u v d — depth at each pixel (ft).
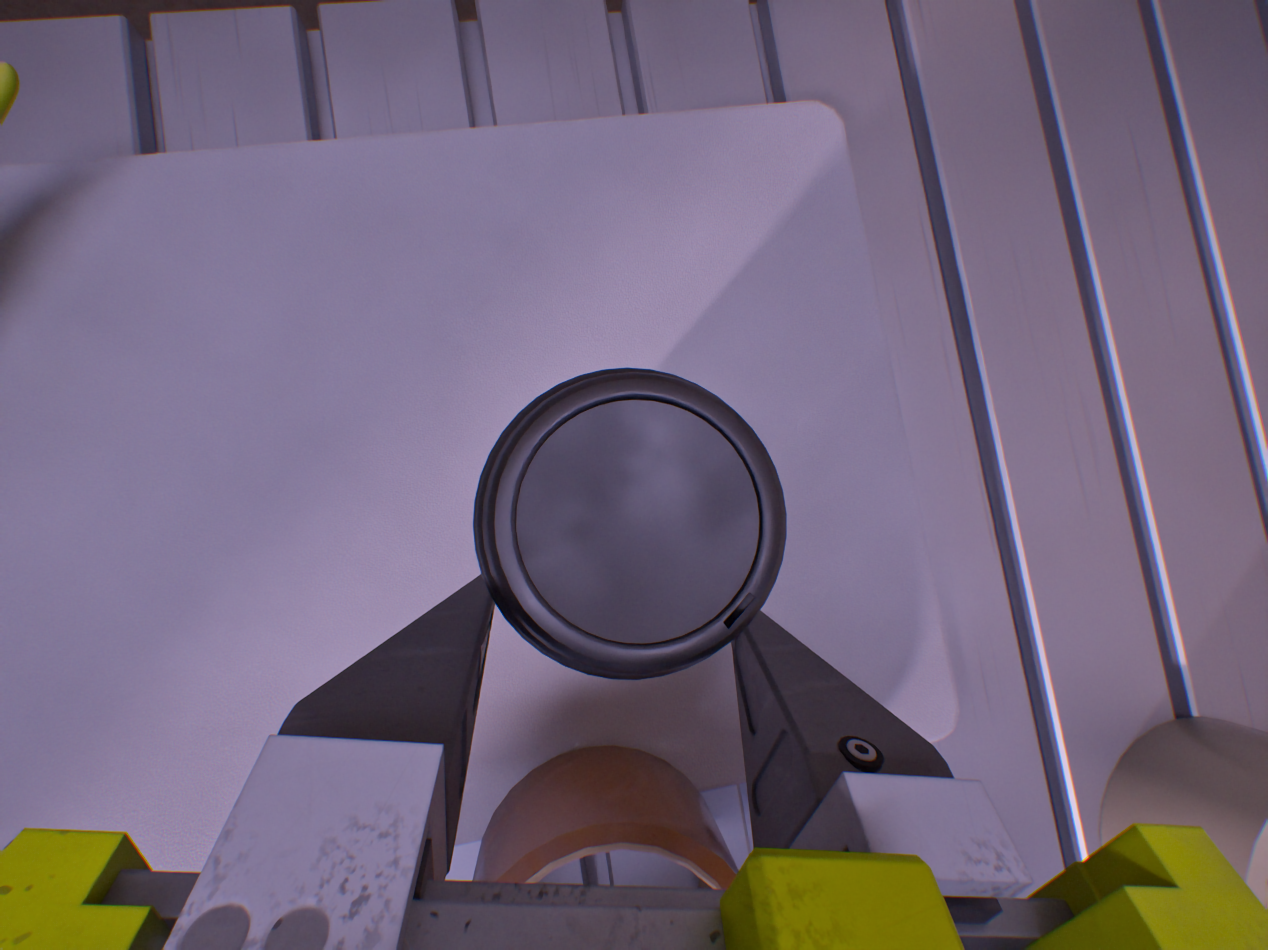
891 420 0.769
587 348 0.737
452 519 0.701
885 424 0.768
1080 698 0.777
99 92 0.718
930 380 0.795
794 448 0.752
